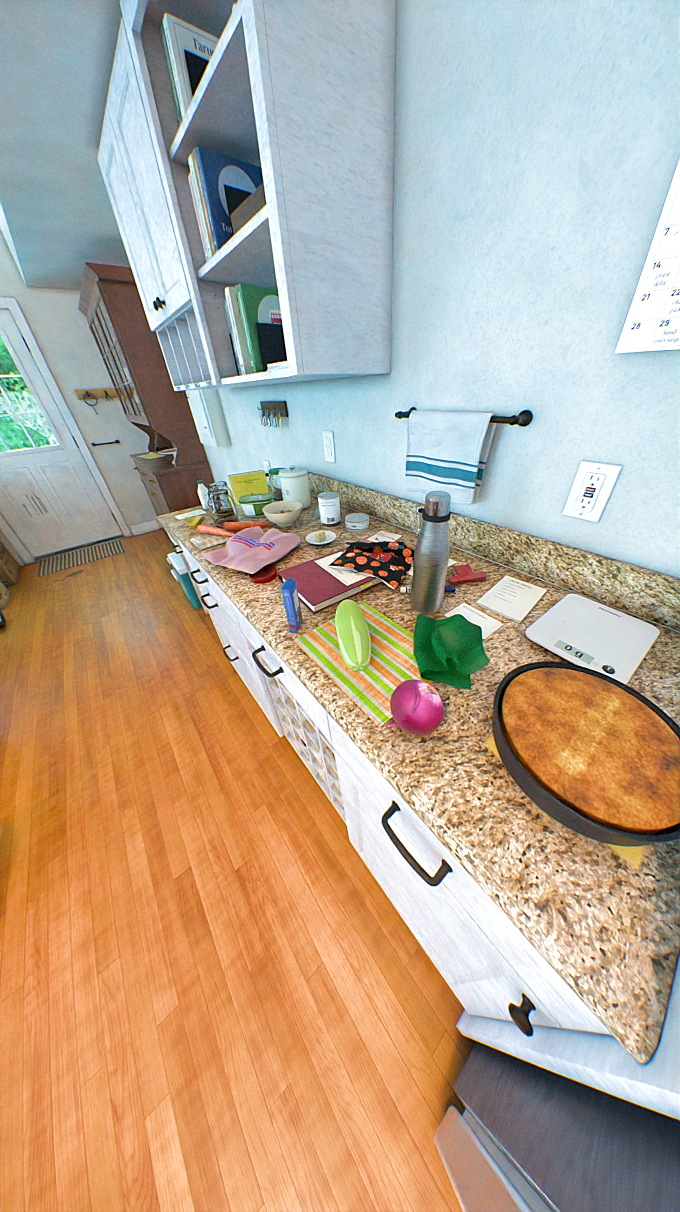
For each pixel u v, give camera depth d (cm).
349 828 87.5
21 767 130.2
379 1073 67.7
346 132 56.6
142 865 101.4
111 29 70.1
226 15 67.3
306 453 137.5
